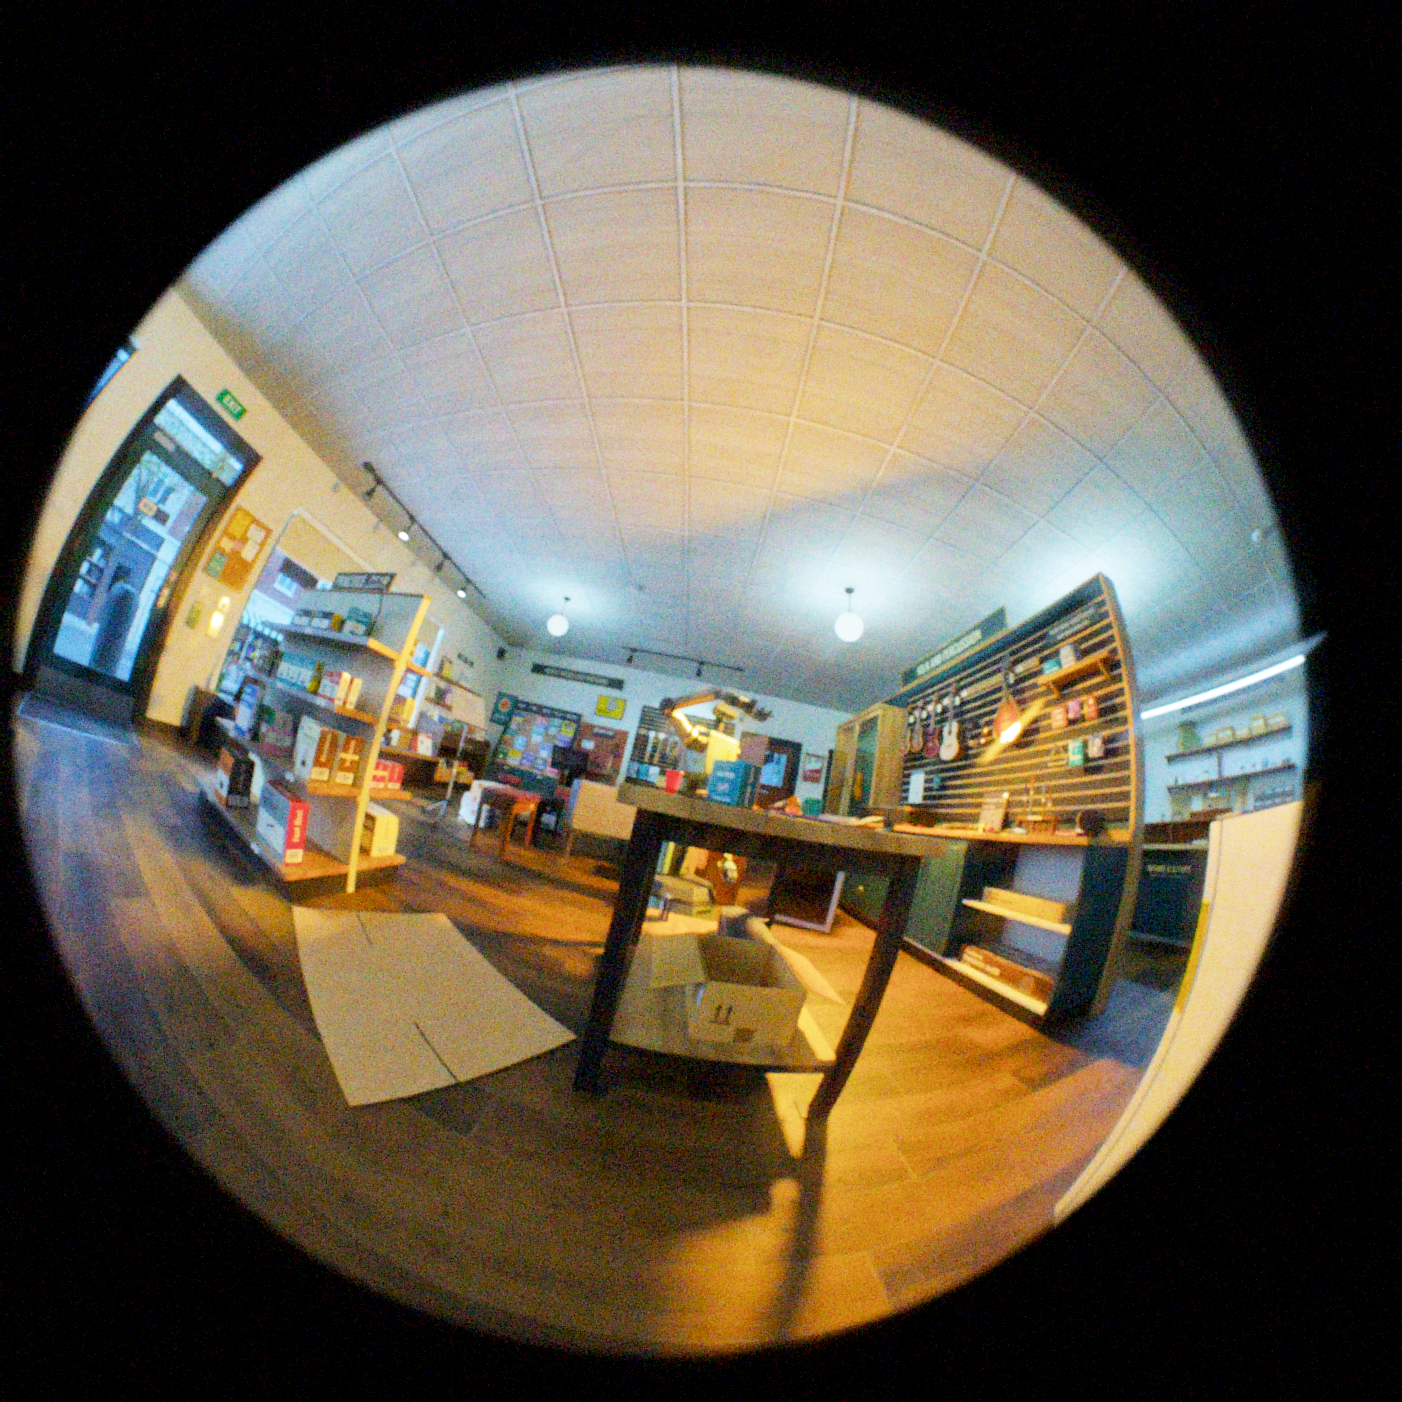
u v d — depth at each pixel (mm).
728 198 485
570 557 3593
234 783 939
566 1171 323
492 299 1015
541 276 914
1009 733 1718
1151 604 1211
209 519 1243
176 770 956
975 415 1074
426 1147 270
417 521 3184
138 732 879
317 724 1024
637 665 6606
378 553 3341
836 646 4117
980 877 1476
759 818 680
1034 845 1360
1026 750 1622
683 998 849
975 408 1038
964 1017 893
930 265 488
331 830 1146
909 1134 379
